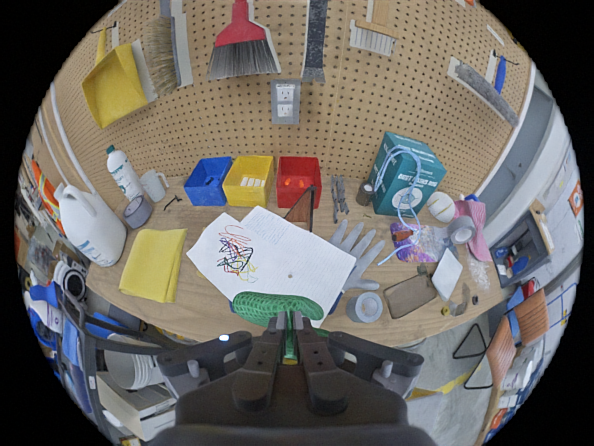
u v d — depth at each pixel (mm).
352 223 446
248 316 175
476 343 787
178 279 334
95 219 241
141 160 468
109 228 296
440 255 392
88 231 215
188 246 385
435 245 411
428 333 278
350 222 448
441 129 365
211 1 114
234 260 357
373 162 506
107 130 315
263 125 423
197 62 252
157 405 320
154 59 156
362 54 252
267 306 152
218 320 295
